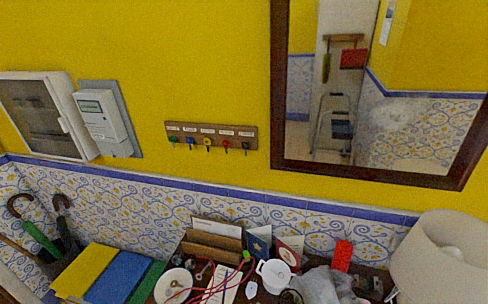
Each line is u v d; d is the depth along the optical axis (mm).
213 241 942
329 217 802
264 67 616
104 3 657
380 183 690
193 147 835
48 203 1395
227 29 595
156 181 969
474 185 612
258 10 552
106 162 1033
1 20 797
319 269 772
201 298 801
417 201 684
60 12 713
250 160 789
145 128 857
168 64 695
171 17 621
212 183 890
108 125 809
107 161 1027
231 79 661
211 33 612
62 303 1578
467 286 495
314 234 866
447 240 662
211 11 584
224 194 887
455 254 557
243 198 868
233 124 736
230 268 880
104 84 792
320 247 892
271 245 974
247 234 872
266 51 594
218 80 674
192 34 628
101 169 1049
